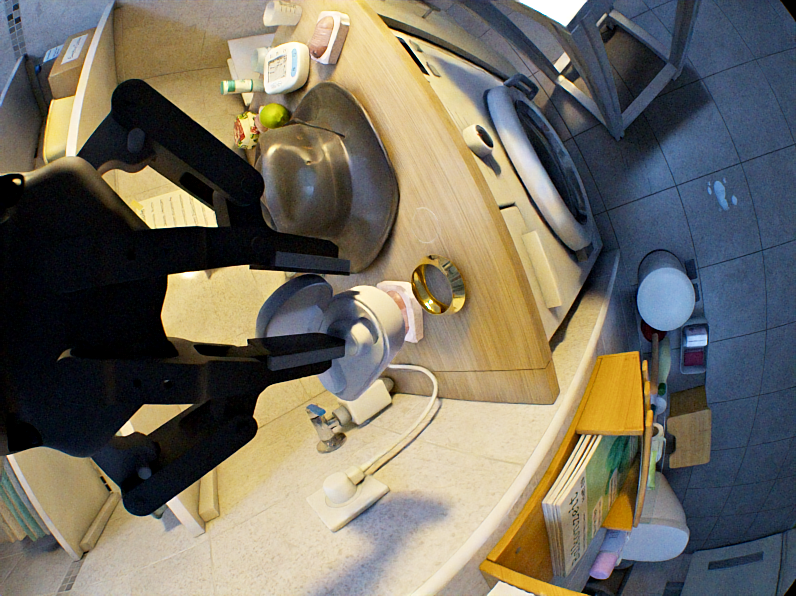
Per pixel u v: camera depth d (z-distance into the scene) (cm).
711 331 55.0
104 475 36.7
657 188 60.2
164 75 59.6
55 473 20.1
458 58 48.4
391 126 32.1
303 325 14.7
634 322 75.7
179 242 5.7
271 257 8.9
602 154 71.4
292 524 25.4
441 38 42.1
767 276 30.8
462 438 32.0
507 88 46.5
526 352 29.9
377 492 26.4
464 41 50.7
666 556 39.1
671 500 51.3
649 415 20.0
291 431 56.5
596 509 23.0
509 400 34.1
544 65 53.4
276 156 33.8
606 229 81.3
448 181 29.6
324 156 36.0
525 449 24.6
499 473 23.1
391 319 11.9
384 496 26.7
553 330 39.1
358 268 45.2
